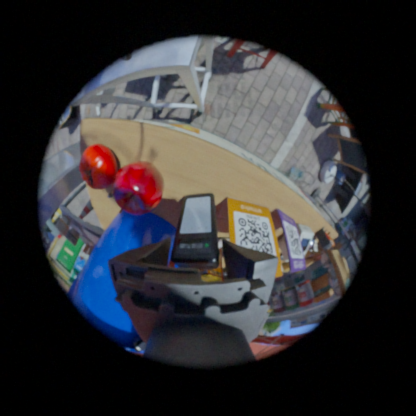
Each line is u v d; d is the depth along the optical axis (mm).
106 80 63
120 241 151
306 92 399
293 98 512
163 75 429
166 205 218
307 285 726
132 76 89
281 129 764
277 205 213
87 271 87
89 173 106
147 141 136
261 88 535
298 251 170
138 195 108
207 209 160
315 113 524
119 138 126
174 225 259
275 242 163
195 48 59
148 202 120
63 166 157
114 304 71
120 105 594
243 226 167
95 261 106
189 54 67
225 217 237
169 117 761
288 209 221
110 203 218
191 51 61
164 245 104
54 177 112
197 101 369
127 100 288
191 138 138
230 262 97
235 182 182
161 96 620
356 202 1271
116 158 148
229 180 180
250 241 153
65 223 340
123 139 129
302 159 925
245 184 183
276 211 225
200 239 122
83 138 107
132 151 144
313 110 511
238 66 412
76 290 51
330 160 811
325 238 256
